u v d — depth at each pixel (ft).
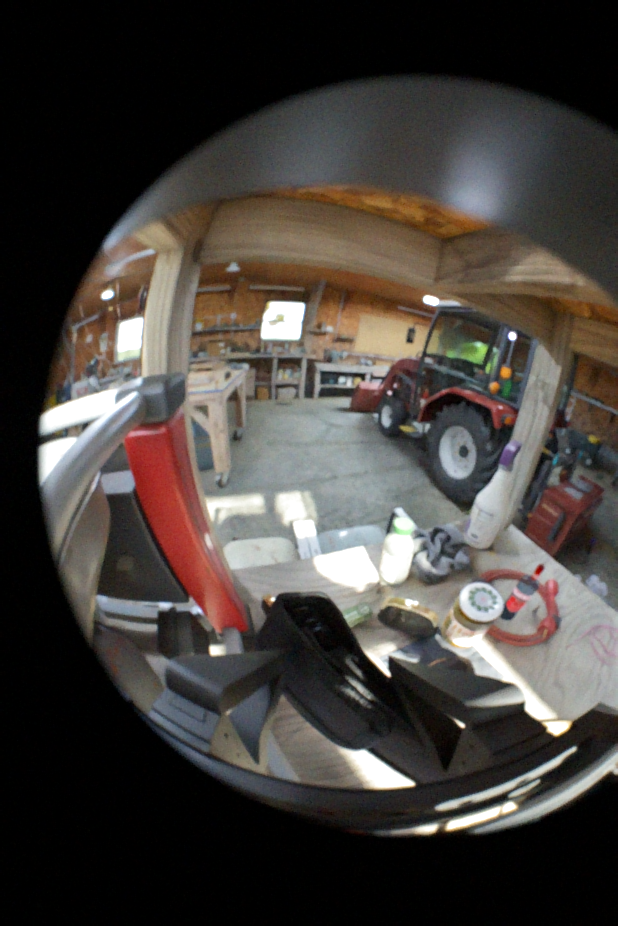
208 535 0.705
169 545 0.510
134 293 4.942
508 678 0.970
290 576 1.378
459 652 1.133
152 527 0.454
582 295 0.546
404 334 20.191
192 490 0.604
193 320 10.362
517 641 1.168
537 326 1.557
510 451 1.702
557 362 1.696
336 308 16.223
